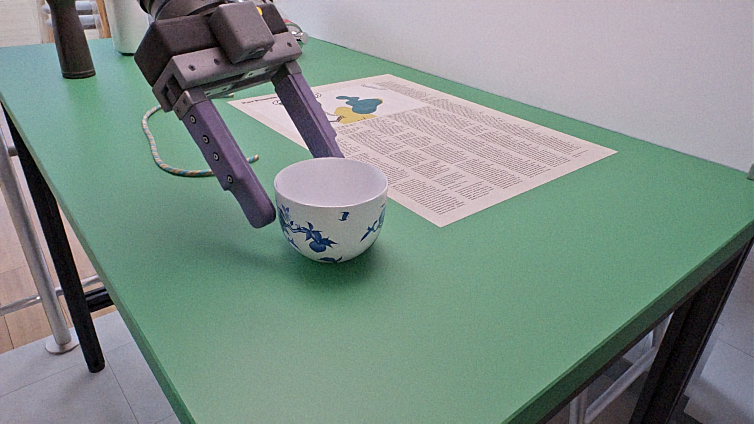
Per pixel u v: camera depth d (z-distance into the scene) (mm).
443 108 727
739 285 1045
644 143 633
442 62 867
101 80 790
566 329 331
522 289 366
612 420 1230
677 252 416
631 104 641
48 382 1270
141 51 361
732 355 1041
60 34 761
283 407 270
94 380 1280
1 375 1284
